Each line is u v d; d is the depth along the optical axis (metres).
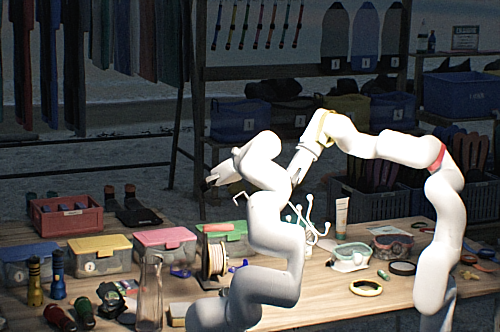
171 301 2.840
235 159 2.541
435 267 2.601
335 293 2.946
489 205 5.287
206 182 2.578
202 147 6.628
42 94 5.937
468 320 4.668
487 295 3.071
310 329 2.788
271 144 2.464
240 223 3.300
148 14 5.963
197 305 2.336
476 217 5.264
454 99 7.042
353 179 5.168
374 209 4.939
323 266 3.179
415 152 2.656
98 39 5.863
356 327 4.540
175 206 6.397
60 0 5.991
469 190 5.196
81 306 2.683
